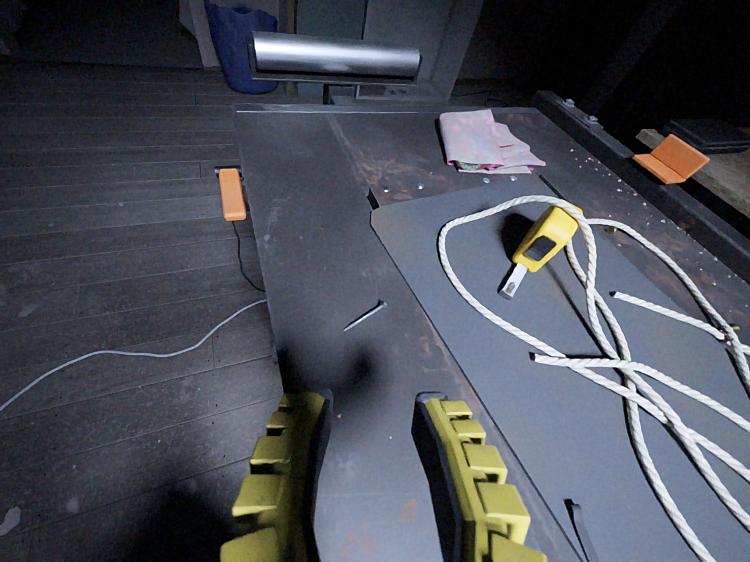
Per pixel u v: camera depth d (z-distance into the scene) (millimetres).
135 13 2384
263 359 981
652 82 2101
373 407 196
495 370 222
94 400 839
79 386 852
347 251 270
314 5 1663
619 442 206
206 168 1470
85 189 1269
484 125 417
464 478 86
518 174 396
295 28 1776
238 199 319
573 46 3229
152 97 1746
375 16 2047
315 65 430
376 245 280
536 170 410
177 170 1428
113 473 756
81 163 1351
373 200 325
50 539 673
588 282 252
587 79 3160
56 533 680
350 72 458
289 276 244
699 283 326
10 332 904
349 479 171
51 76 1701
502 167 388
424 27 2195
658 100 2179
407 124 425
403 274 260
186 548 700
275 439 95
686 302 305
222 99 1859
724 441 219
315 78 451
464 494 82
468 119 416
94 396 844
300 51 412
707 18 1872
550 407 212
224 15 1619
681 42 1958
